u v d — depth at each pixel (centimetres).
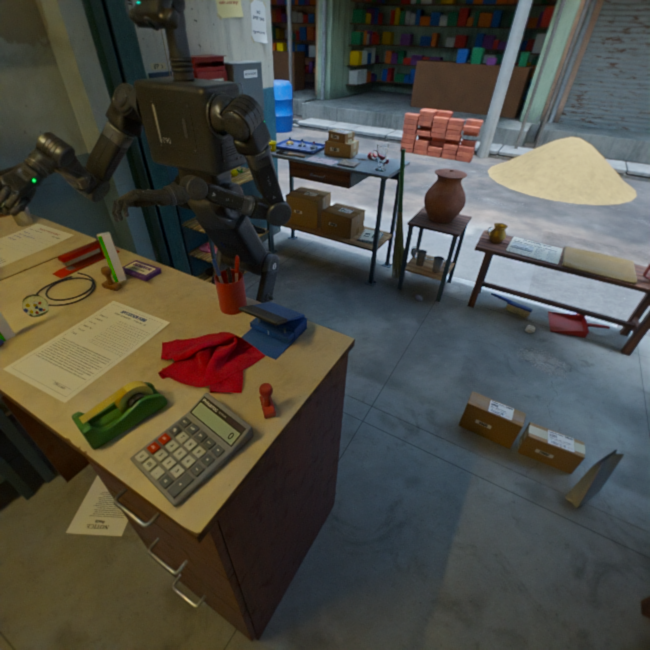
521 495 153.7
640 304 223.6
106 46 155.9
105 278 113.9
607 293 327.4
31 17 145.2
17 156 155.8
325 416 98.1
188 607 121.6
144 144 188.0
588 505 151.1
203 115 108.0
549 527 144.0
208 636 116.0
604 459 144.2
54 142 102.6
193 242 257.8
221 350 84.9
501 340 231.0
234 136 109.4
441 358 217.0
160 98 111.4
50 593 123.7
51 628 116.6
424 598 125.0
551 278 345.3
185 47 107.8
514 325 243.2
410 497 152.0
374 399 191.8
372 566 132.1
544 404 191.8
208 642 114.8
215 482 63.9
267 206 129.6
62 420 73.1
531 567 133.0
